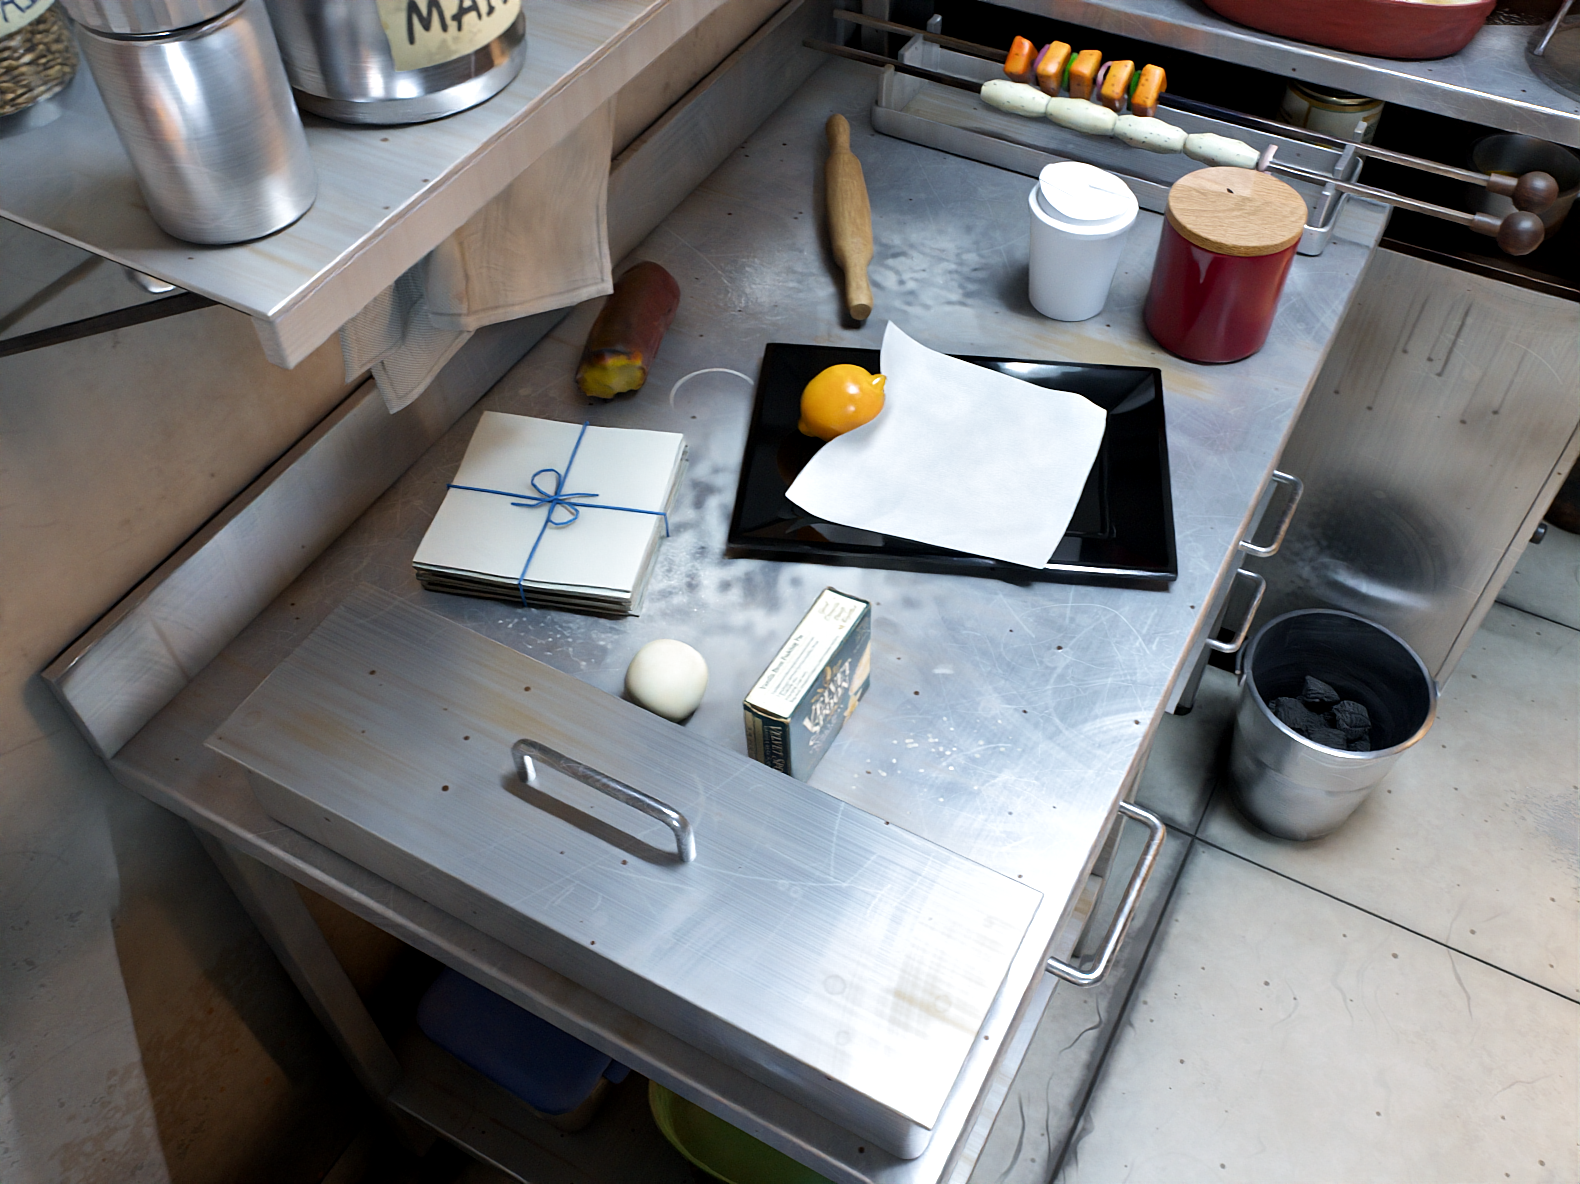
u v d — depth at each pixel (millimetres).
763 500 1061
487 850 784
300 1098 1351
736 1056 767
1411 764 1886
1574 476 2093
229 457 949
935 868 774
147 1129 1147
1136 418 1117
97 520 867
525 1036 1328
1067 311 1205
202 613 955
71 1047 1026
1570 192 1356
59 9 598
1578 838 1808
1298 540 1741
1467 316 1428
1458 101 1277
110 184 573
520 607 1011
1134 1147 1561
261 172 529
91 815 956
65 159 586
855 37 1589
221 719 949
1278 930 1730
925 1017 719
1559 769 1878
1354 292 1254
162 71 487
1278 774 1707
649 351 1134
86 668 879
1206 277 1112
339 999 1248
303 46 575
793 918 755
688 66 1291
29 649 856
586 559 1003
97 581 885
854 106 1444
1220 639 2027
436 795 808
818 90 1465
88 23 477
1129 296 1237
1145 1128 1574
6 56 575
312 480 1006
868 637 914
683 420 1138
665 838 788
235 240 542
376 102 588
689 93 1294
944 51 1459
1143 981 1688
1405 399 1530
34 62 585
